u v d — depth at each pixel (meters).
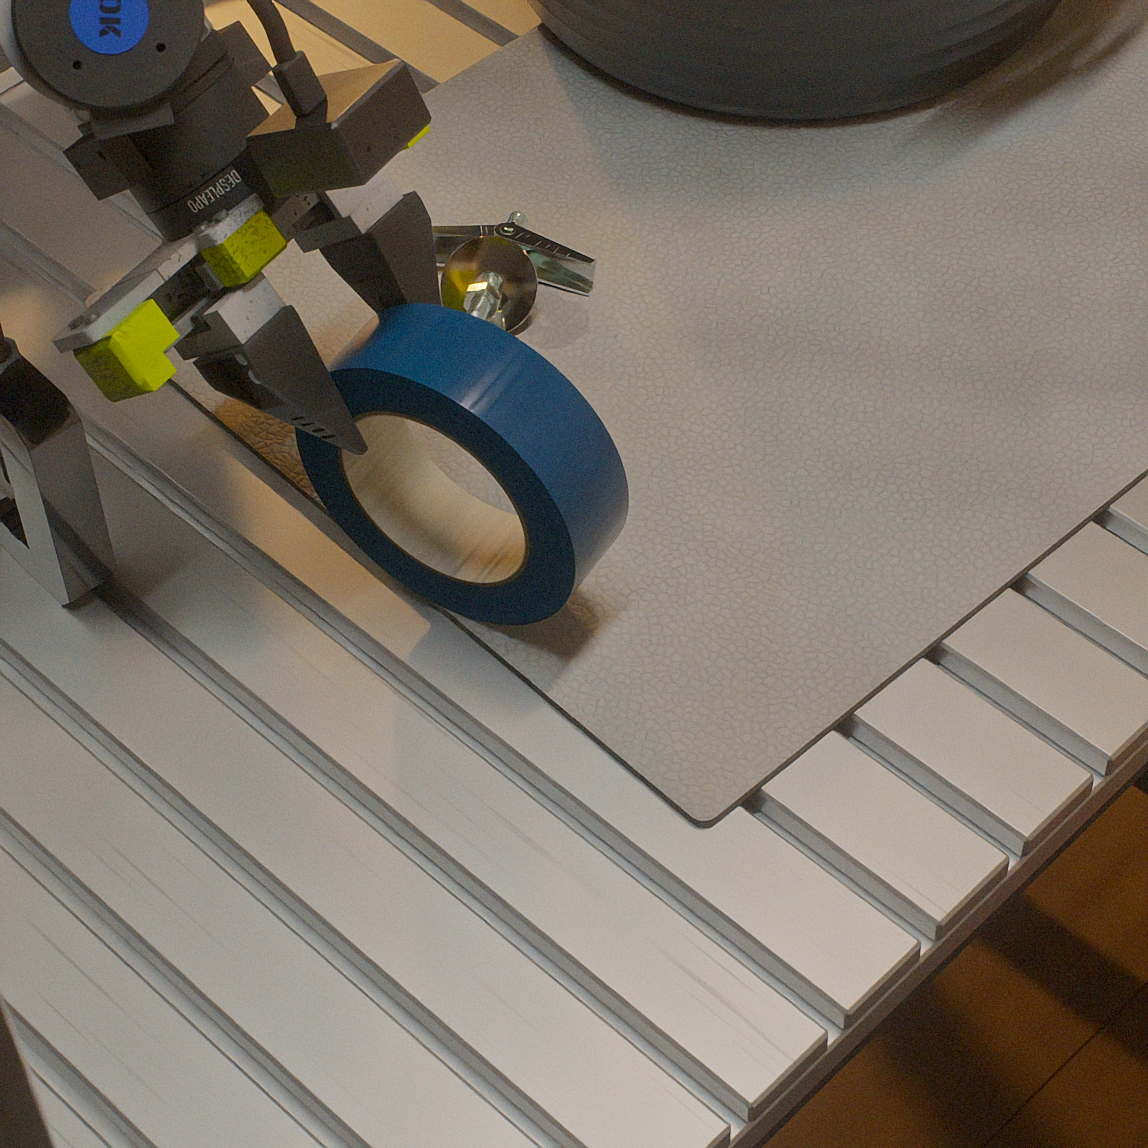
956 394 1.033
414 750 0.934
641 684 0.945
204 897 0.897
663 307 1.069
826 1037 0.857
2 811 0.923
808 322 1.061
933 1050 1.770
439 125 1.145
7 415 0.910
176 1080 0.852
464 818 0.915
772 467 1.011
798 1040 0.855
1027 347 1.049
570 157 1.129
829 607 0.966
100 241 1.109
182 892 0.898
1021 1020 1.783
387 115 0.842
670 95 1.135
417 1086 0.848
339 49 1.187
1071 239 1.088
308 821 0.916
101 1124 0.856
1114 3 1.187
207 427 1.038
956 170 1.118
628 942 0.881
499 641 0.960
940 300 1.067
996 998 1.795
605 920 0.887
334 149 0.830
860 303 1.067
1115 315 1.059
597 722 0.935
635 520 0.995
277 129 0.842
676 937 0.881
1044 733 0.944
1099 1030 1.778
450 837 0.910
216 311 0.873
